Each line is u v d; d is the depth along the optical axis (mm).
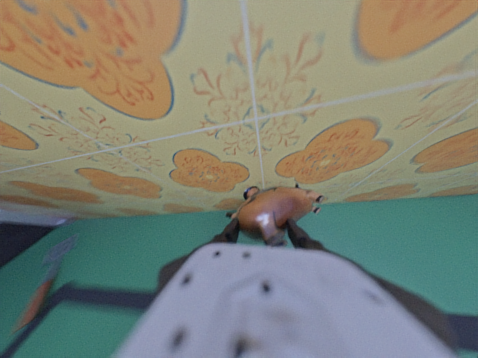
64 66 79
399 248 231
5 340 241
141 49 72
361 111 106
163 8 60
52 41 69
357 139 134
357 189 256
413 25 64
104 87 89
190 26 64
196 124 117
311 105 101
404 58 76
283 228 128
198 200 315
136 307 241
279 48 72
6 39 68
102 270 319
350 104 101
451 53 74
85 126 118
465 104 101
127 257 335
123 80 85
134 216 473
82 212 424
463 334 151
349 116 110
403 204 296
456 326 156
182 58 76
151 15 61
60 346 218
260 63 78
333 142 138
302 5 59
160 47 71
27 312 258
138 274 291
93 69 80
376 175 204
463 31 66
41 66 79
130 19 62
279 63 78
